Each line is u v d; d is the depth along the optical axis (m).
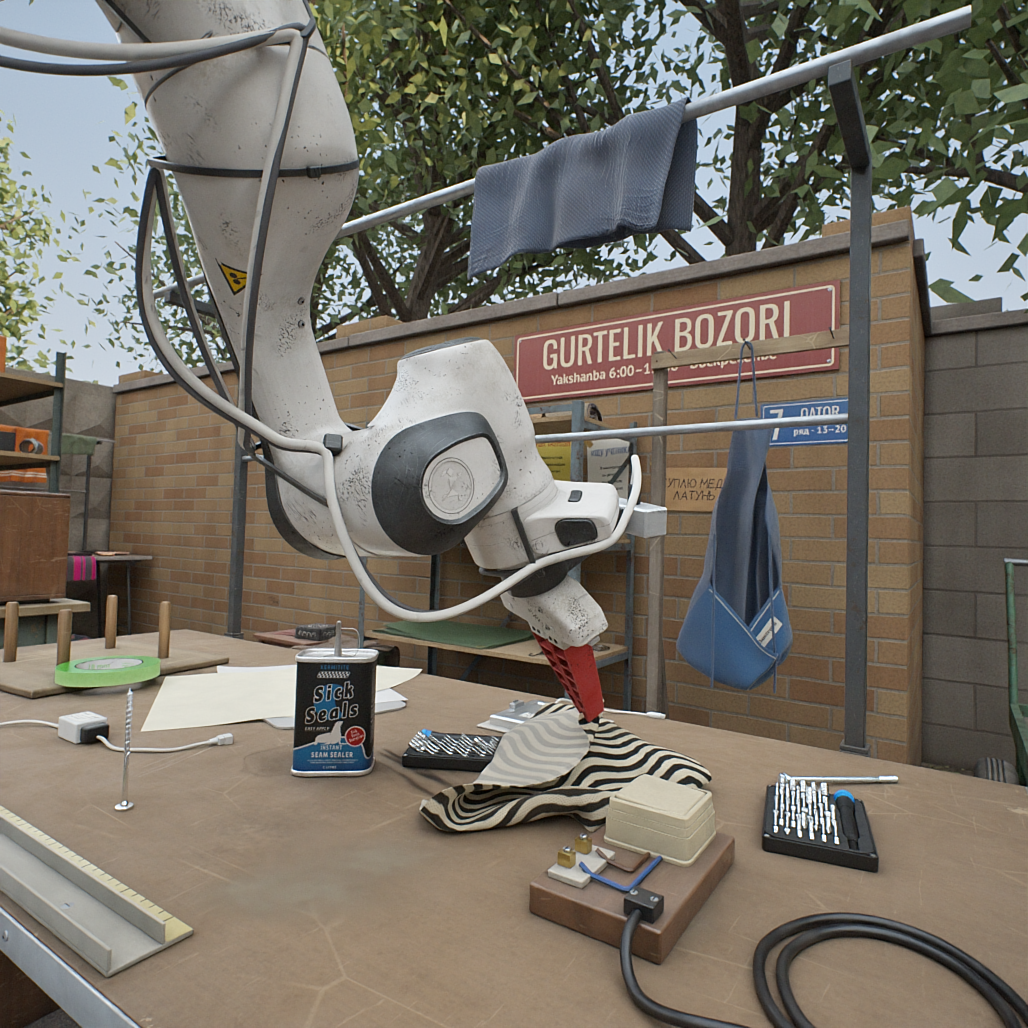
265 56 0.344
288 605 3.672
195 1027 0.296
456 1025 0.301
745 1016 0.312
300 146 0.361
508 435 0.488
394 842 0.477
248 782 0.581
